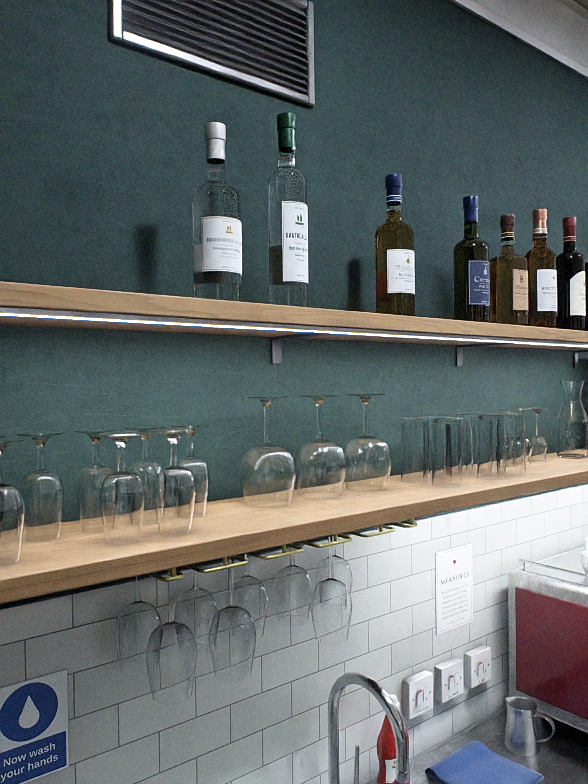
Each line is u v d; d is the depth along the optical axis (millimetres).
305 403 1355
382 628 1485
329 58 1396
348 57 1431
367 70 1468
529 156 1882
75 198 1051
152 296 879
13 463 992
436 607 1602
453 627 1644
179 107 1169
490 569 1747
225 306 952
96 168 1073
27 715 993
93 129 1070
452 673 1606
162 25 1147
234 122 1244
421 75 1584
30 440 1008
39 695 1004
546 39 1890
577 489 2036
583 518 2059
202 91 1199
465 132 1693
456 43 1669
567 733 1649
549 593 1621
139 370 1122
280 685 1301
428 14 1600
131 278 1112
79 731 1046
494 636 1759
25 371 1003
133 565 830
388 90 1511
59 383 1036
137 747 1109
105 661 1073
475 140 1720
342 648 1407
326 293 1391
